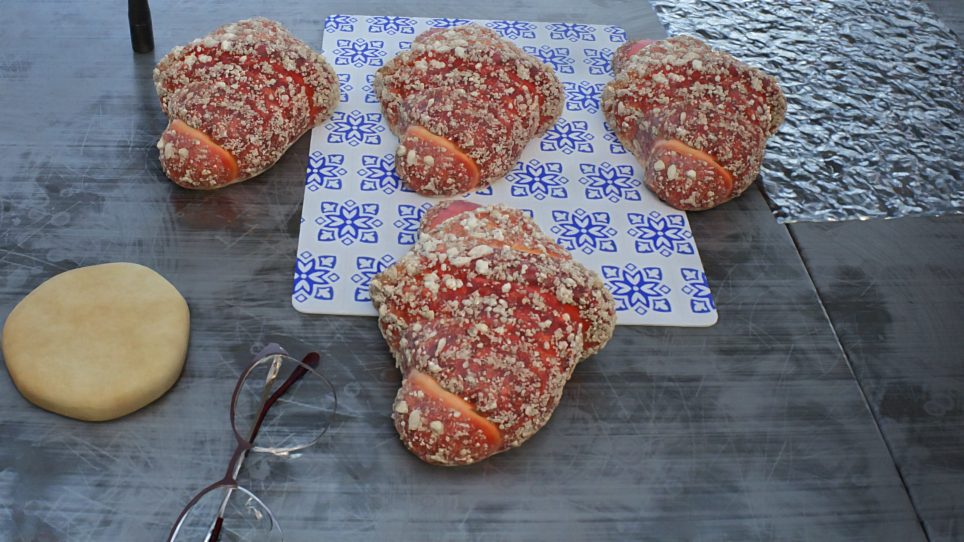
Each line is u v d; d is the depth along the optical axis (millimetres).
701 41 605
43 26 691
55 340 442
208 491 378
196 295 488
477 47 567
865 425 421
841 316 473
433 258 437
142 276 474
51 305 459
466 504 396
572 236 518
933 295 483
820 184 553
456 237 461
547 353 414
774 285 491
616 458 412
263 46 570
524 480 404
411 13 703
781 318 473
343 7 709
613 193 545
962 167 565
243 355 458
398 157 544
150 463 411
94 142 585
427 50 567
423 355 410
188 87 561
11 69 648
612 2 717
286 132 559
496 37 601
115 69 647
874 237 518
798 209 536
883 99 622
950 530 377
